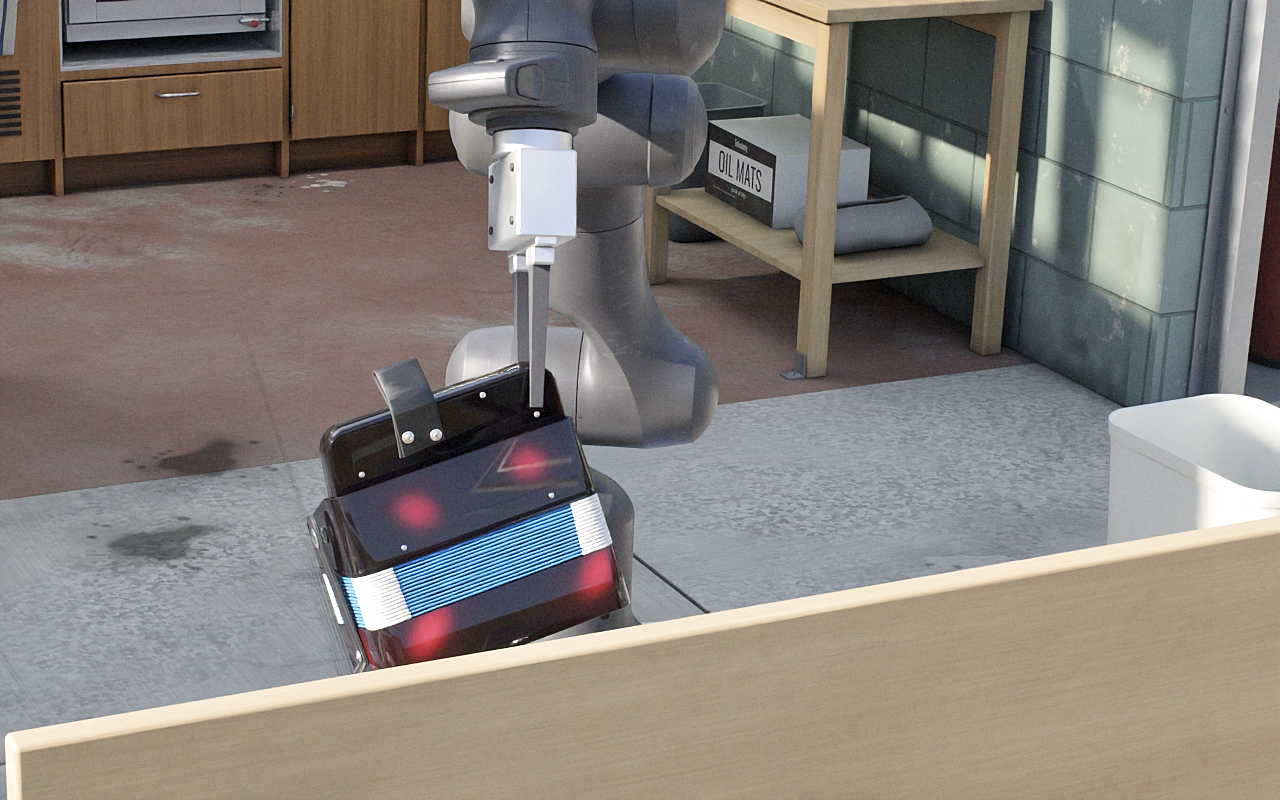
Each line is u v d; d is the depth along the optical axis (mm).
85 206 6903
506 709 1270
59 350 5817
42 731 1176
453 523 1823
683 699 1316
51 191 7012
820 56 5636
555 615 1846
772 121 6397
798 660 1341
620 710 1300
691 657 1310
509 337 2558
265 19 7112
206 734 1200
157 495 5049
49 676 4297
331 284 6353
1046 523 5102
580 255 2453
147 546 4811
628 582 2636
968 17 5953
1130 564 1423
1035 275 5983
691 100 2312
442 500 1821
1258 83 5451
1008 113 5871
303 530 4917
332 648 4442
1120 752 1462
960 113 6167
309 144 7321
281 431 5400
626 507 2611
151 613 4543
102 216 6822
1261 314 6036
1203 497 3971
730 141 6286
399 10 7236
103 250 6539
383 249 6645
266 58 7124
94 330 5956
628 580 2635
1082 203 5799
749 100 6866
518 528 1839
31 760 1165
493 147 1860
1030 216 5973
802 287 5812
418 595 1814
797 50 6770
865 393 5771
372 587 1804
